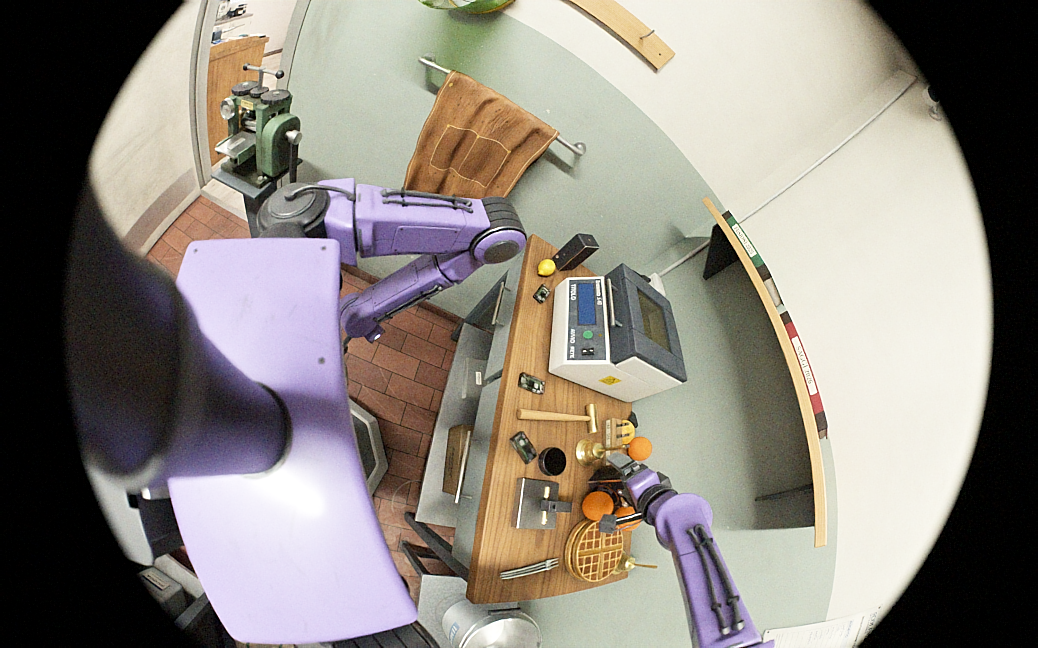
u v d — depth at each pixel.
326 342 0.170
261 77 0.278
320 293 0.181
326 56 0.463
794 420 0.402
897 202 0.194
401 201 0.295
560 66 0.551
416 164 0.762
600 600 0.531
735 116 0.537
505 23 0.452
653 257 1.071
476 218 0.362
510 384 0.629
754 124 0.531
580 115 0.669
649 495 0.331
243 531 0.071
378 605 0.096
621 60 0.506
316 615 0.066
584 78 0.572
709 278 0.793
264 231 0.190
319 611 0.070
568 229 1.026
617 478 0.545
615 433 0.693
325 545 0.103
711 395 0.637
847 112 0.294
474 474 0.569
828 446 0.298
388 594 0.106
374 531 0.129
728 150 0.637
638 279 0.758
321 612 0.070
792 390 0.435
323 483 0.125
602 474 0.603
